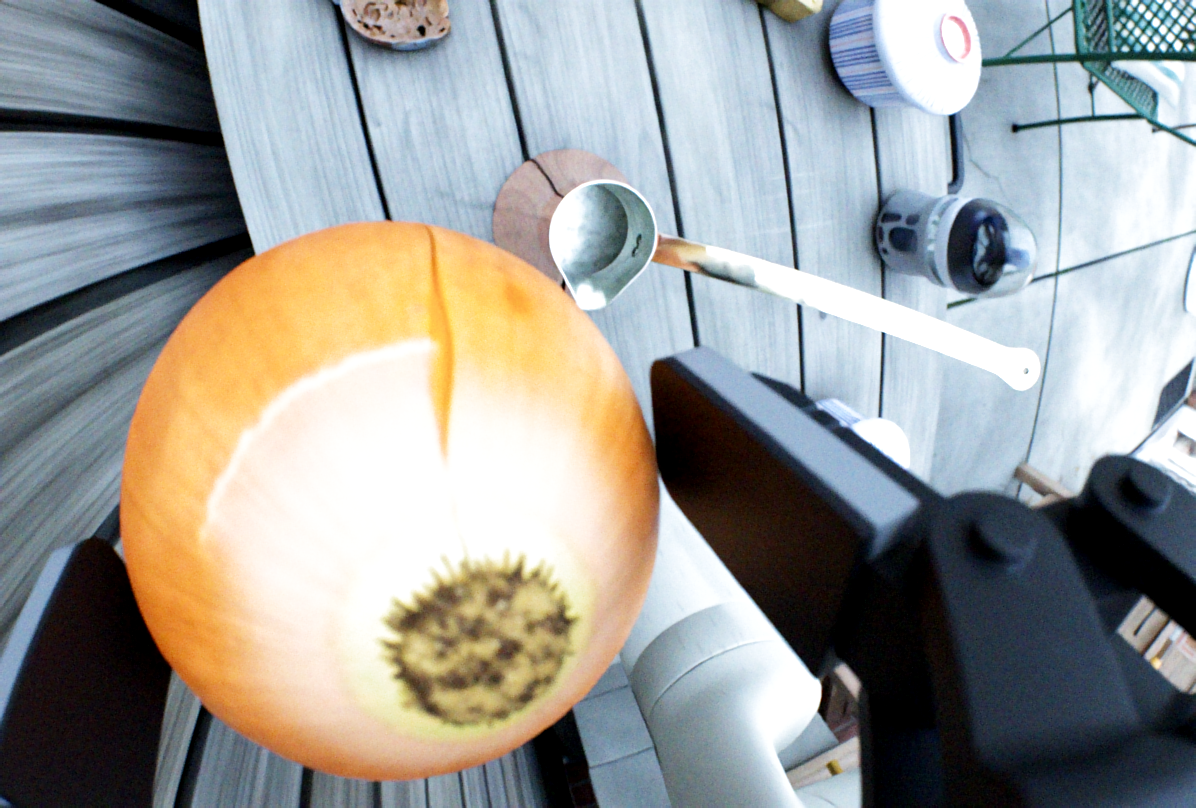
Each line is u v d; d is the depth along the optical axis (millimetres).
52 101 158
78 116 187
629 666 272
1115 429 1777
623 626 57
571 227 306
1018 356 226
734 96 298
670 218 321
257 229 255
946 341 233
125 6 220
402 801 391
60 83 162
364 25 217
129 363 234
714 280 345
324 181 257
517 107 272
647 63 285
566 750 1430
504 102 267
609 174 284
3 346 143
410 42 225
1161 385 1865
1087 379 1509
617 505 53
